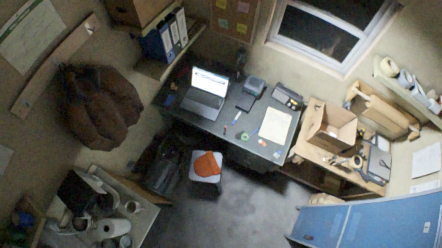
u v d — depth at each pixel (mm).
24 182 670
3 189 542
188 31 1292
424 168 858
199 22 1340
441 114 741
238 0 1079
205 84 1566
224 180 2098
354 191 1573
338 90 1320
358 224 888
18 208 641
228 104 1602
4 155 526
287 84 1574
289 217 1939
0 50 378
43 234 788
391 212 679
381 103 1053
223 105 1598
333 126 1415
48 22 523
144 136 1775
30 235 599
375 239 693
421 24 558
